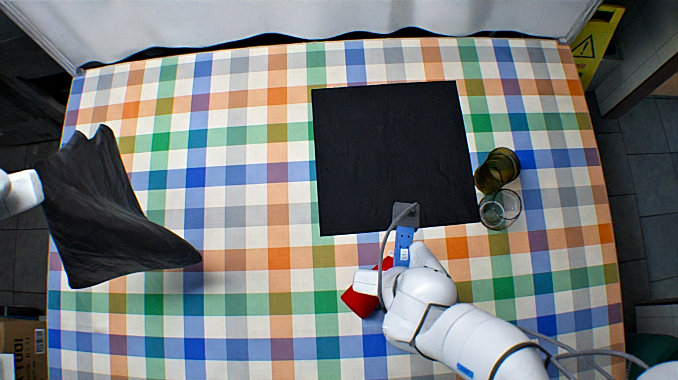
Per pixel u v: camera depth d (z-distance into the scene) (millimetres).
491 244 944
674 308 1307
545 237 944
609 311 888
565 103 1036
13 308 1455
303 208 978
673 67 1311
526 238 945
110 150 708
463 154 1002
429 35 1324
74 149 608
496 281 921
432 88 1051
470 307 417
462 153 1003
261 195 988
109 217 607
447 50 1082
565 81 1054
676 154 1760
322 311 915
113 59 1091
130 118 1054
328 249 951
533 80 1055
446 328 405
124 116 1056
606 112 1768
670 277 1602
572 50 1508
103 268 686
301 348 894
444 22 1046
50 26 920
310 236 960
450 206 969
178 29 1023
